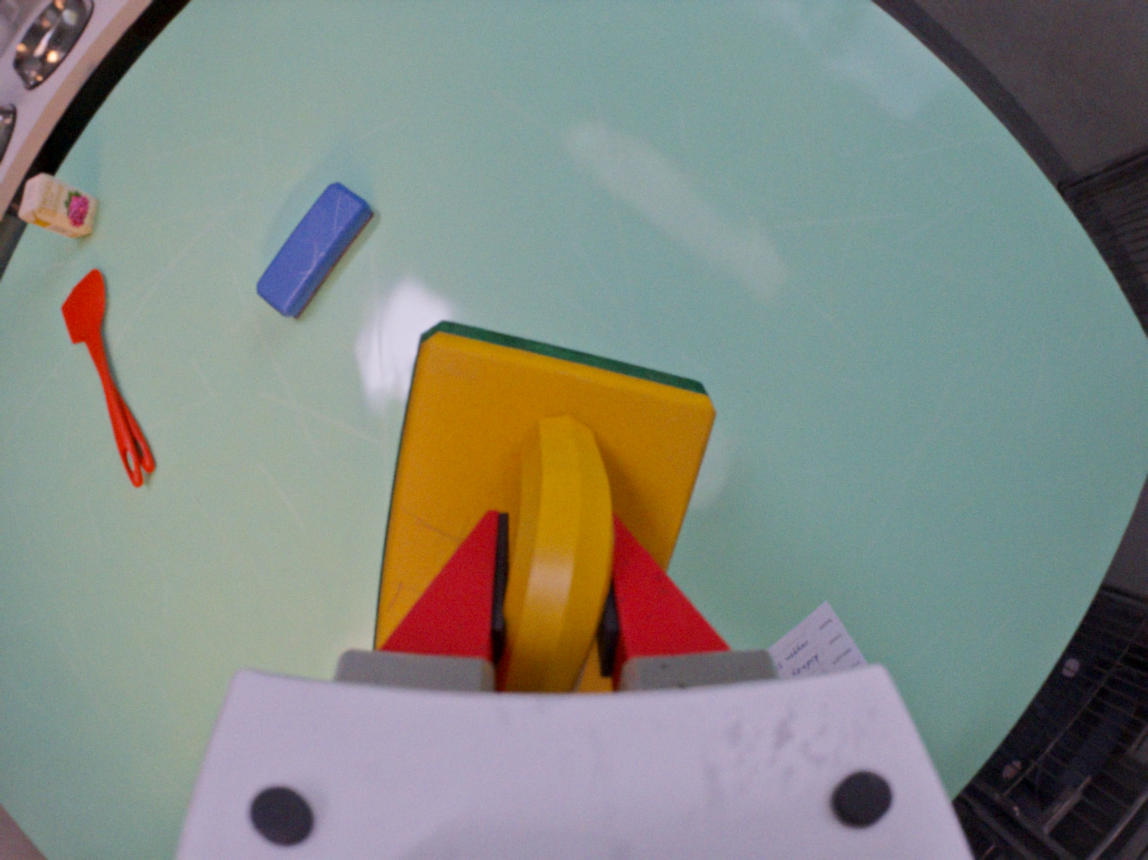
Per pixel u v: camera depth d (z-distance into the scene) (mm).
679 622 85
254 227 409
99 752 399
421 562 122
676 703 51
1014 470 446
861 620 439
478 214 419
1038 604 451
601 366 127
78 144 392
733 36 428
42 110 348
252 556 412
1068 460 451
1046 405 448
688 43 426
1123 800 865
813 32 433
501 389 115
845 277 435
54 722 394
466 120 418
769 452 432
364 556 417
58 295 396
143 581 406
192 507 409
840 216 434
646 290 426
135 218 401
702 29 427
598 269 424
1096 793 1011
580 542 84
